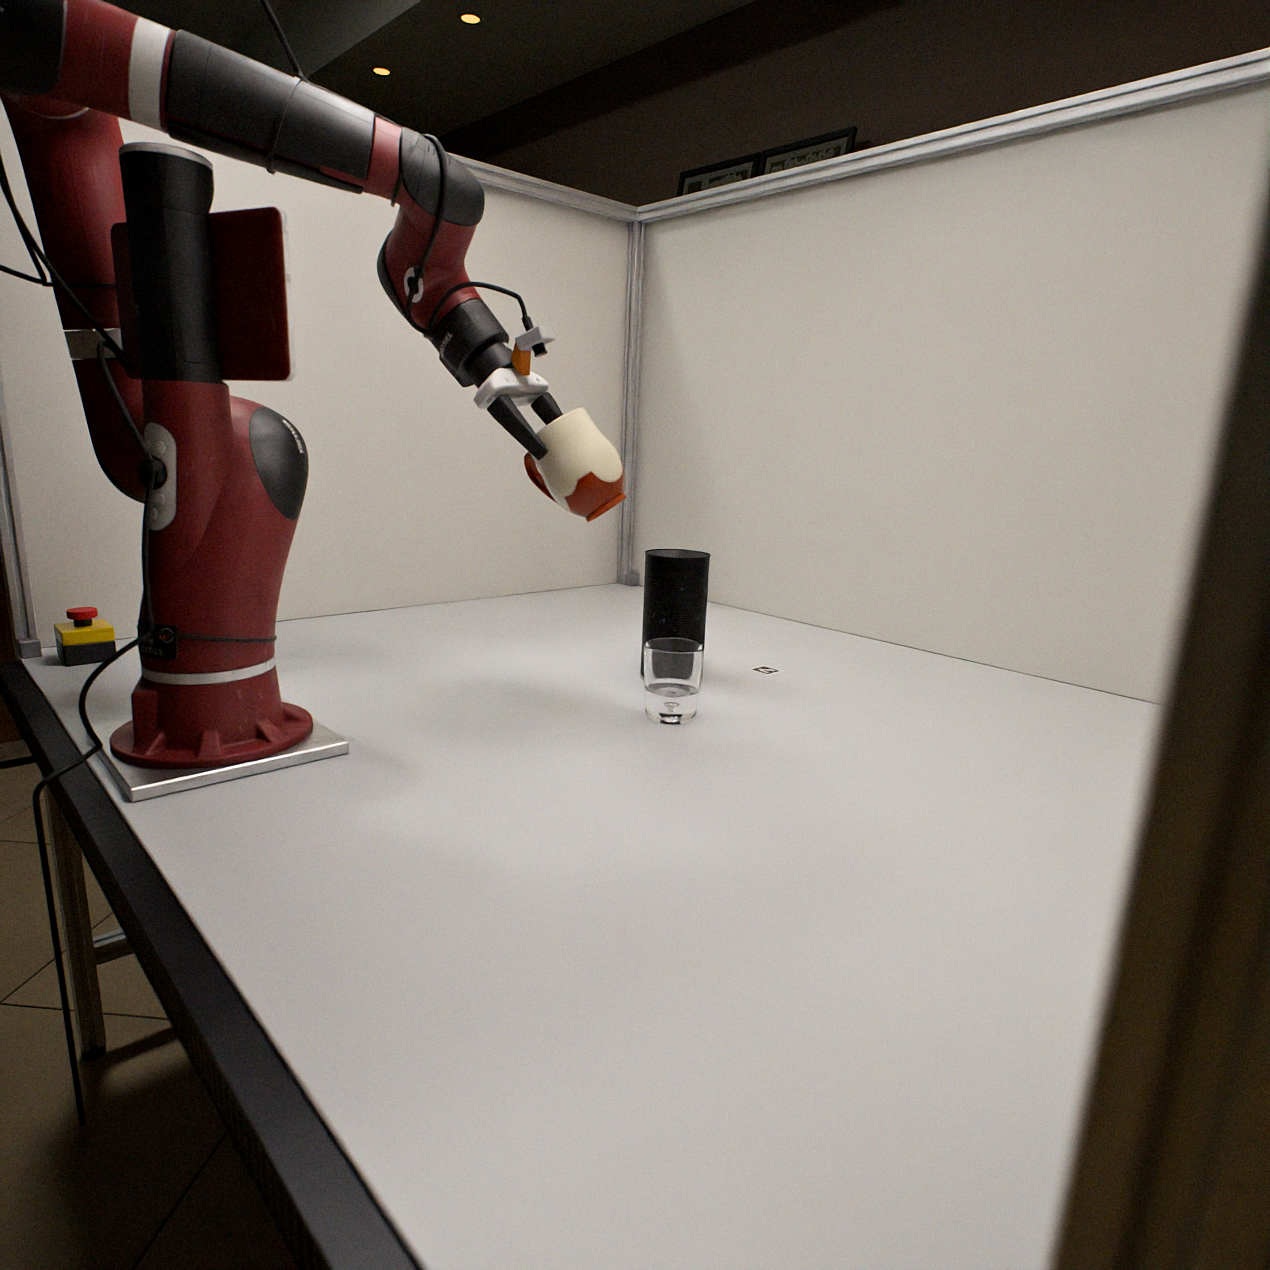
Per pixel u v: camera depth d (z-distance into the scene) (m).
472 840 0.772
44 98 0.785
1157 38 1.837
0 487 1.245
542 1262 0.382
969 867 0.760
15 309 1.238
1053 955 0.632
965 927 0.664
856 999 0.572
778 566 1.801
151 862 0.722
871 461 1.602
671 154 2.876
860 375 1.594
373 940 0.616
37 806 0.839
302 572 1.607
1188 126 1.166
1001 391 1.403
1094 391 1.298
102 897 1.987
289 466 0.920
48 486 1.309
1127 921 0.133
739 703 1.209
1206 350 1.185
